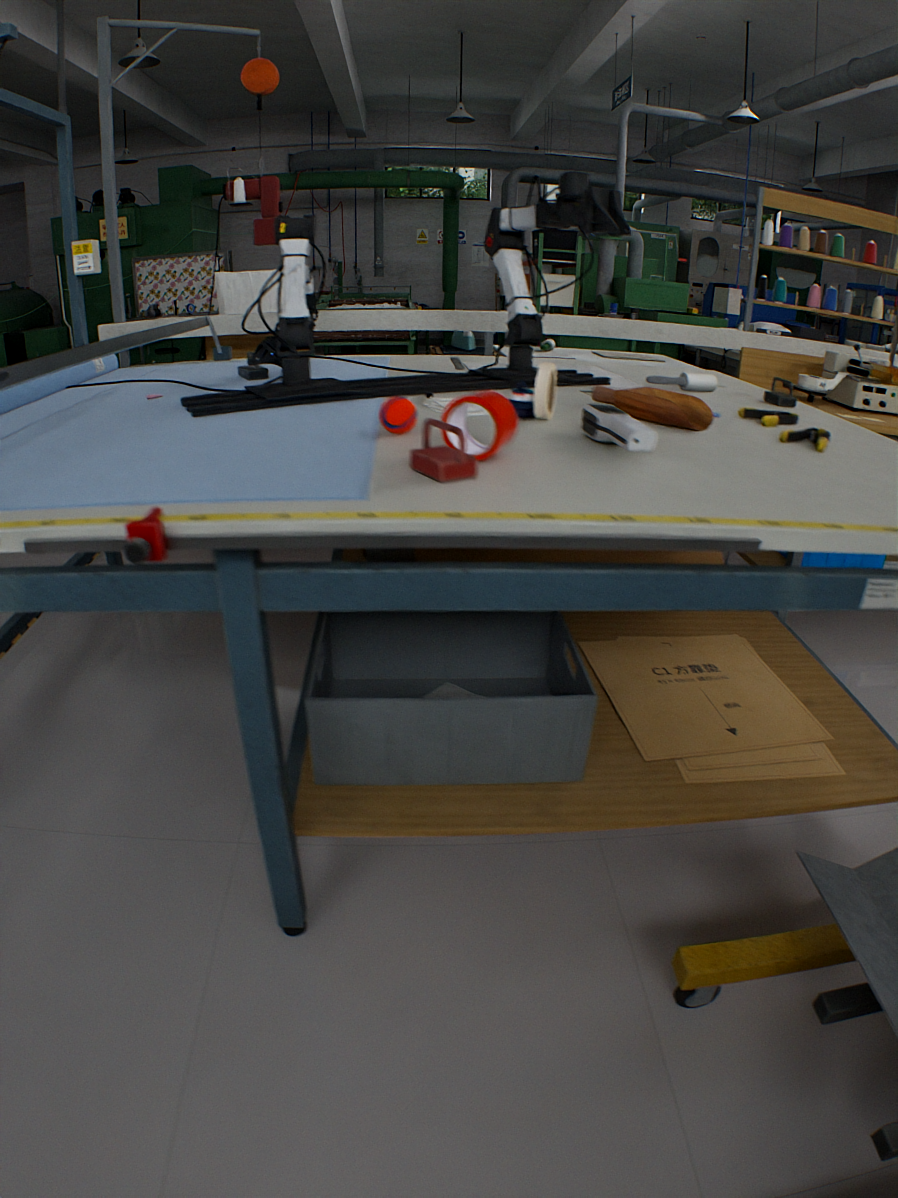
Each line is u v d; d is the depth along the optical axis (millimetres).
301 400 1390
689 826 1448
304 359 1401
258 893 1284
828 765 1237
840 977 1058
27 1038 944
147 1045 967
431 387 1513
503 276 1627
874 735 1319
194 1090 905
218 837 1416
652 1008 1047
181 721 1788
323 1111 891
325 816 1143
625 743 1325
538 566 865
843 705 1425
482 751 1178
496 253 1615
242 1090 913
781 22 4592
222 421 1255
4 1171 734
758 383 2373
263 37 5903
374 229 9499
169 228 7735
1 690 1884
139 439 1139
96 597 856
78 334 2148
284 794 1032
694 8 4681
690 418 1312
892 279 9557
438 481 882
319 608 872
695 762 1262
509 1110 895
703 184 9563
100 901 1232
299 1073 948
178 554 2834
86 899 1233
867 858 1316
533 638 1481
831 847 1357
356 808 1162
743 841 1396
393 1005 1069
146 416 1336
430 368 1949
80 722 1763
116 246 2300
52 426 1297
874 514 837
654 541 754
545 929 1215
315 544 747
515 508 793
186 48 5989
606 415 1060
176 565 860
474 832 1124
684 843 1402
